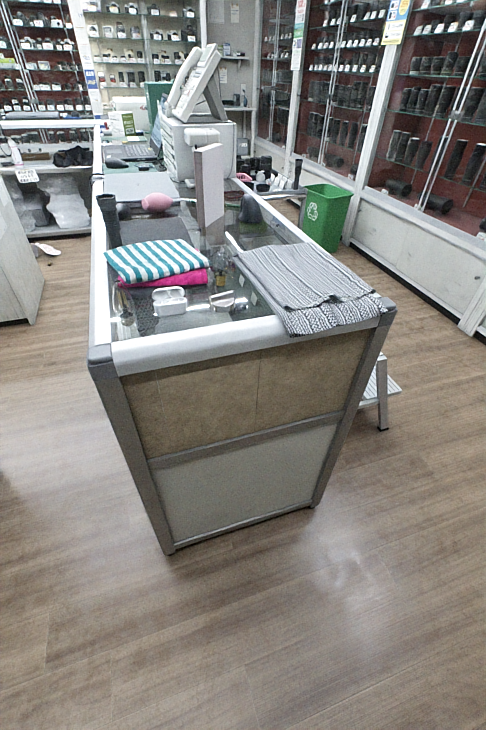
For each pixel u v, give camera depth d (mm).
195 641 981
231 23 4089
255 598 1064
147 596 1062
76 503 1281
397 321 2254
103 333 573
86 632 992
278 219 1025
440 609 1052
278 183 1851
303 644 981
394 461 1446
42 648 963
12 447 1461
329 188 2967
